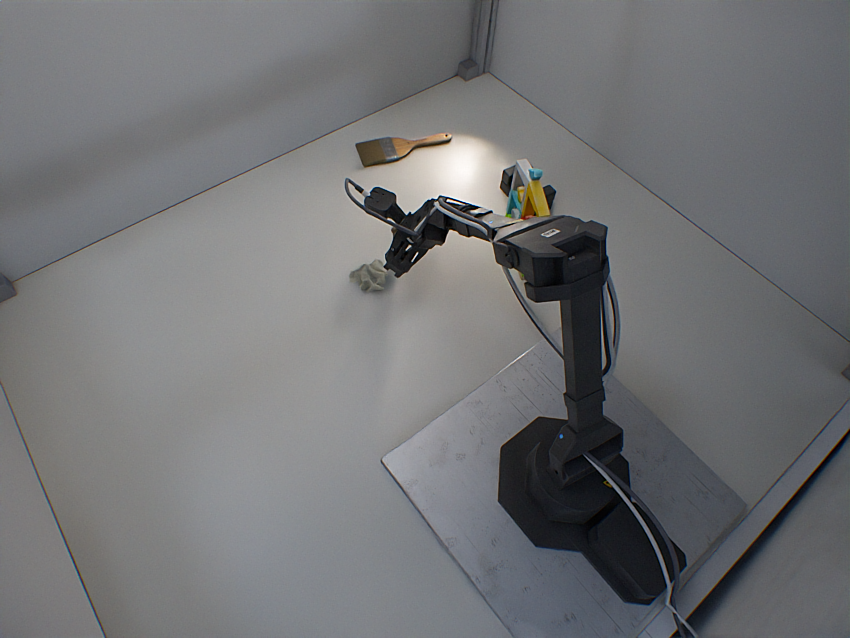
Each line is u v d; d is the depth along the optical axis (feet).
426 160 4.041
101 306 3.271
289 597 2.466
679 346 3.245
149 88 3.066
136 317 3.238
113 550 2.545
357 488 2.741
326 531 2.625
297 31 3.403
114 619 2.392
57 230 3.306
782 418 3.013
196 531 2.605
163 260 3.471
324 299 3.348
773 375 3.158
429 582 2.519
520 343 3.223
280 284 3.398
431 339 3.219
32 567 2.149
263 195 3.801
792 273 3.376
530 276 1.887
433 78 4.471
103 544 2.558
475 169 4.005
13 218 3.080
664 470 2.779
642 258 3.601
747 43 2.882
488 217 2.421
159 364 3.076
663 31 3.225
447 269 3.501
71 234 3.385
